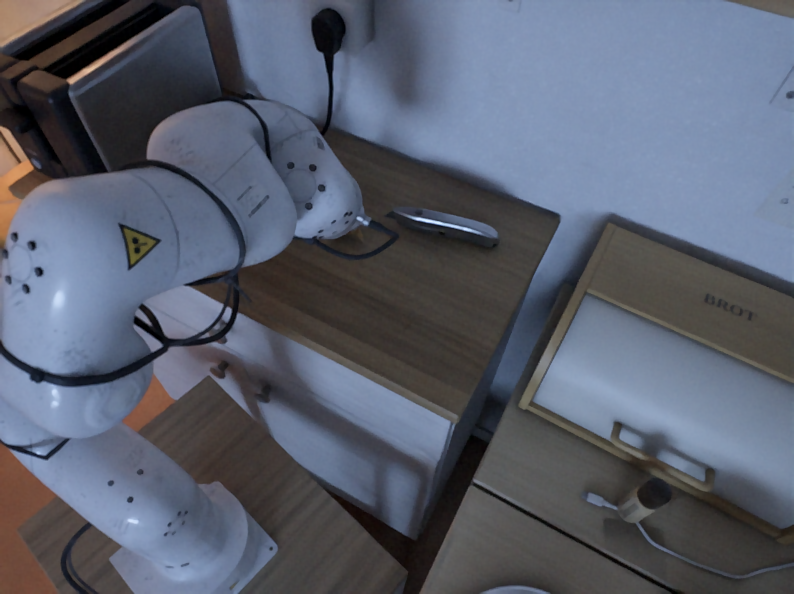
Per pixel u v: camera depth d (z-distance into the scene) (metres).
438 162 0.837
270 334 0.731
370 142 0.878
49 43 0.710
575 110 0.666
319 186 0.461
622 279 0.677
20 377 0.312
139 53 0.682
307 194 0.461
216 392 0.822
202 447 0.774
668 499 0.581
